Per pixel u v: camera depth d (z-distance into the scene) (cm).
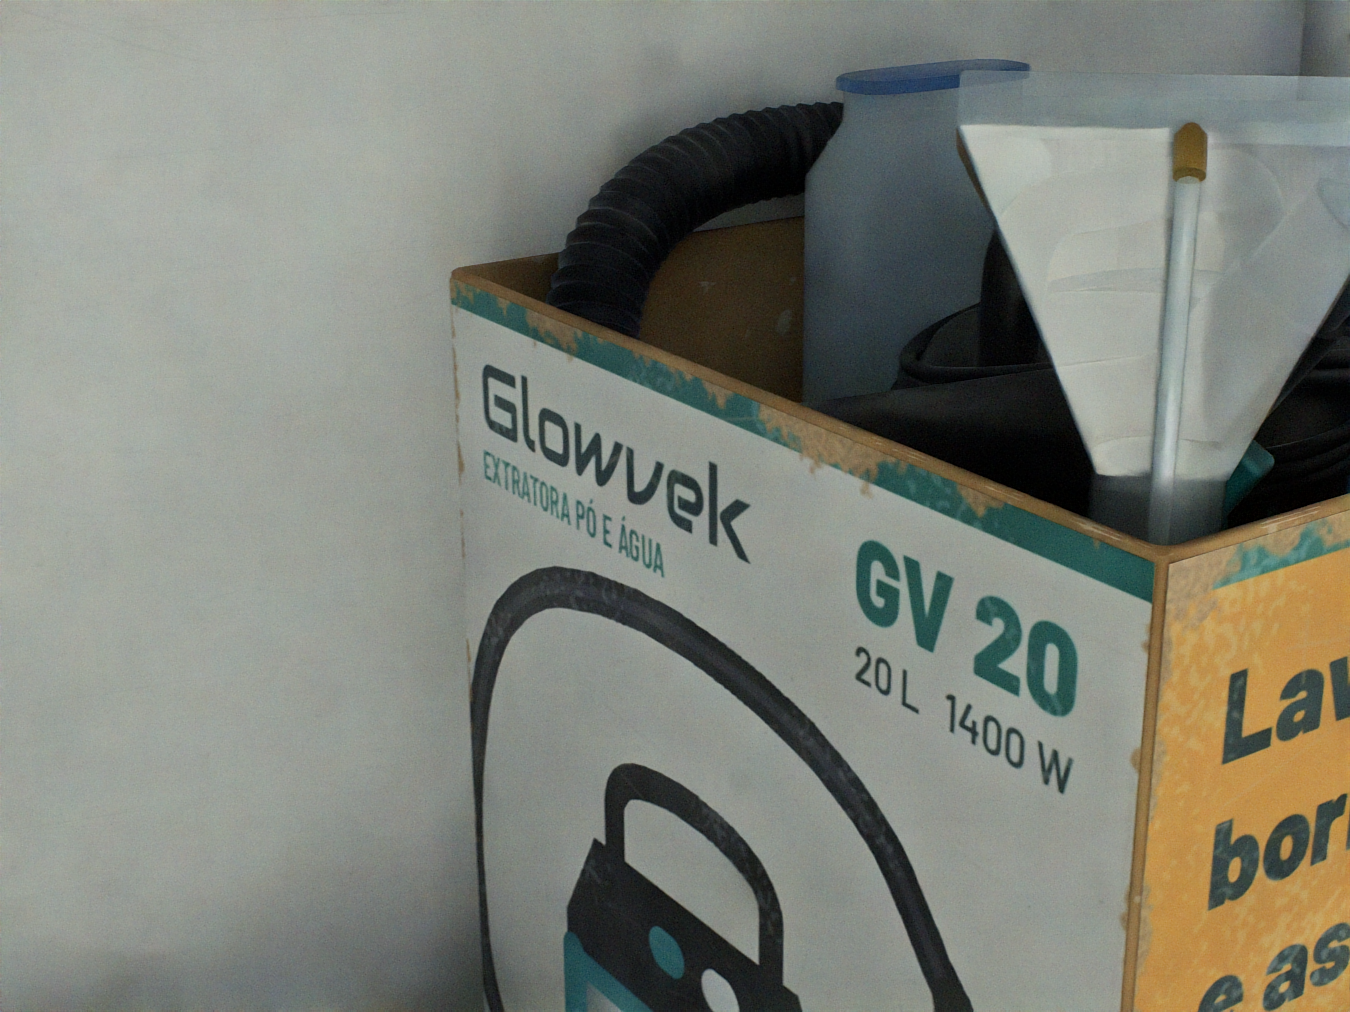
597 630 71.8
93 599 80.4
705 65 85.1
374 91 79.1
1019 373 63.4
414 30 79.1
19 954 83.7
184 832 85.3
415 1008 93.3
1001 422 62.1
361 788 88.4
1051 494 65.5
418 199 81.3
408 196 81.1
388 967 91.9
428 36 79.4
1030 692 52.6
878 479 56.3
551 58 82.0
